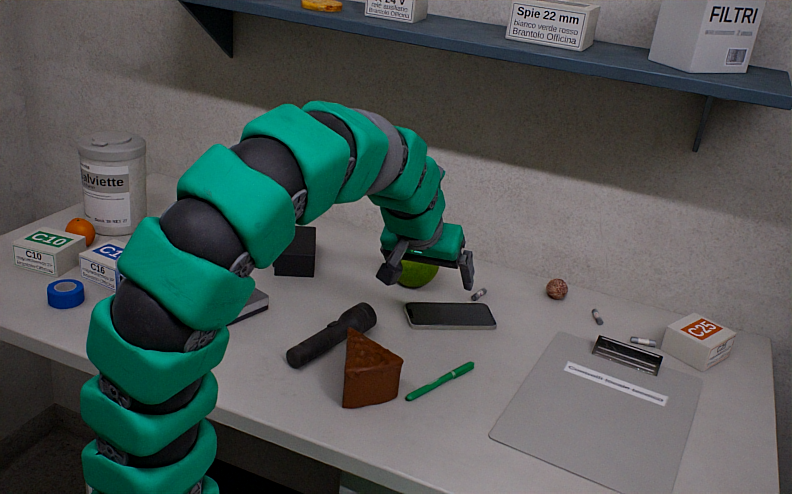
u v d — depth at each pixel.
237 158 0.644
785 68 1.170
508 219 1.434
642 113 1.275
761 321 1.316
